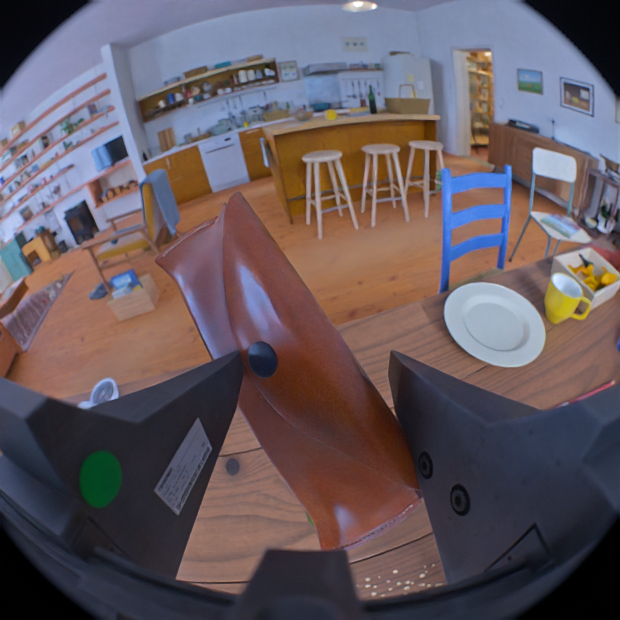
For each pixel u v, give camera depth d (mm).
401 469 68
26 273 3789
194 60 2954
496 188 2779
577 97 1331
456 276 1669
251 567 220
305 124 1937
